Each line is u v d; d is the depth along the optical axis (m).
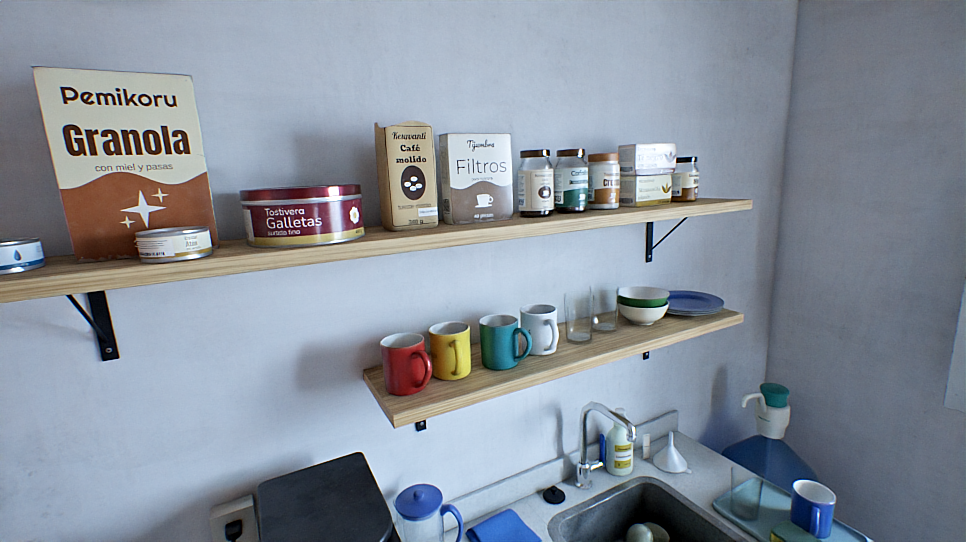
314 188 0.661
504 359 0.909
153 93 0.619
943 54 1.169
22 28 0.637
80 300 0.715
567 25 1.055
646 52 1.180
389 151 0.767
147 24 0.700
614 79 1.145
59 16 0.653
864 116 1.331
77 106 0.581
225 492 0.863
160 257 0.583
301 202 0.657
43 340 0.701
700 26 1.257
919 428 1.315
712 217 1.412
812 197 1.481
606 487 1.230
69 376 0.724
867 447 1.438
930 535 1.326
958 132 1.164
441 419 1.064
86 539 0.769
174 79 0.629
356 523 0.704
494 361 0.911
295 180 0.834
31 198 0.669
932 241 1.236
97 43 0.677
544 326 0.962
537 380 0.898
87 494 0.760
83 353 0.727
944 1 1.154
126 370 0.758
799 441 1.623
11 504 0.715
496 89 0.996
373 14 0.852
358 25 0.843
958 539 1.272
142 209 0.632
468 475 1.126
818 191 1.464
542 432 1.220
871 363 1.398
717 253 1.452
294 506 0.747
